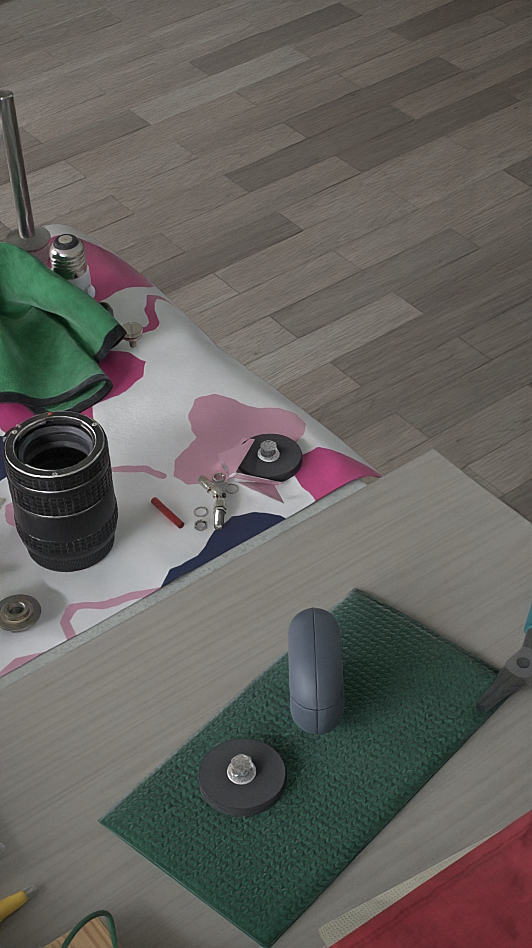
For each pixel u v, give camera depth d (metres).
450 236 2.466
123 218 2.543
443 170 2.606
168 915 0.741
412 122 2.723
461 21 2.985
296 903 0.739
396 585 0.890
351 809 0.776
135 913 0.743
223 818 0.776
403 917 0.731
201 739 0.814
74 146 2.710
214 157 2.666
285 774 0.786
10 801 0.792
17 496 0.942
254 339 2.294
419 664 0.842
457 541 0.913
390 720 0.816
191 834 0.769
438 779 0.791
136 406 1.090
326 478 1.028
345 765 0.796
